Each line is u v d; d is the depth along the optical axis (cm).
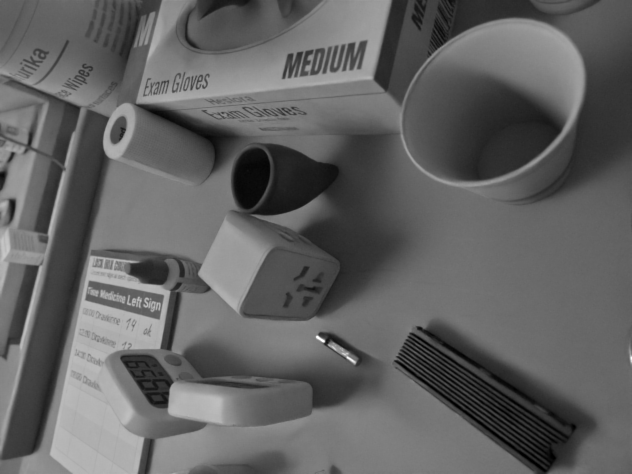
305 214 29.5
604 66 20.1
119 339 38.9
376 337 24.7
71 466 40.0
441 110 19.4
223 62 26.7
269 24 25.5
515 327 20.5
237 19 27.8
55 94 36.8
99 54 34.2
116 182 46.0
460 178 19.8
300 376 27.3
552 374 19.2
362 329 25.3
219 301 33.1
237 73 25.6
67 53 32.9
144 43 33.3
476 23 24.4
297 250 23.2
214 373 32.0
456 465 20.9
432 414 22.0
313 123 27.6
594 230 19.2
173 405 23.9
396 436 23.0
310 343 27.3
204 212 36.1
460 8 25.2
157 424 26.4
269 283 22.9
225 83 26.2
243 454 29.0
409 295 23.9
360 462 23.9
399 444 22.8
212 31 29.3
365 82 20.1
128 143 30.7
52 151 102.6
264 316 23.9
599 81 20.2
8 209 100.5
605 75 20.1
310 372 26.9
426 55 23.1
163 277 30.7
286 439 27.1
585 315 18.9
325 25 22.0
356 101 22.6
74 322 46.1
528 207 21.0
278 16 24.9
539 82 18.1
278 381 25.7
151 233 40.3
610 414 17.8
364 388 24.6
